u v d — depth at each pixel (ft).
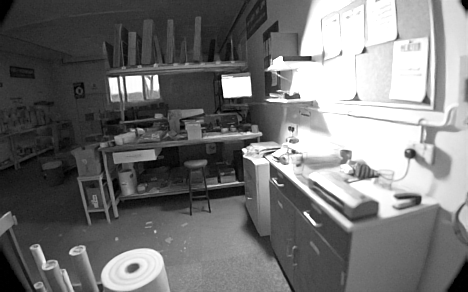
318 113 6.452
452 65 2.664
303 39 6.864
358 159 4.919
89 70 25.497
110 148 7.893
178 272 5.741
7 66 17.226
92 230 7.784
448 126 2.840
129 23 16.039
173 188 9.362
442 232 2.959
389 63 3.755
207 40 23.514
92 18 14.007
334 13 5.114
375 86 4.163
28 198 10.569
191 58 27.358
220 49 25.502
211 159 16.263
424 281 3.211
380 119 4.173
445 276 2.789
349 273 2.874
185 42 9.356
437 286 2.912
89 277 3.648
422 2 2.900
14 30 12.832
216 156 16.984
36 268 5.572
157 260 3.963
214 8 14.745
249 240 6.970
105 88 26.182
